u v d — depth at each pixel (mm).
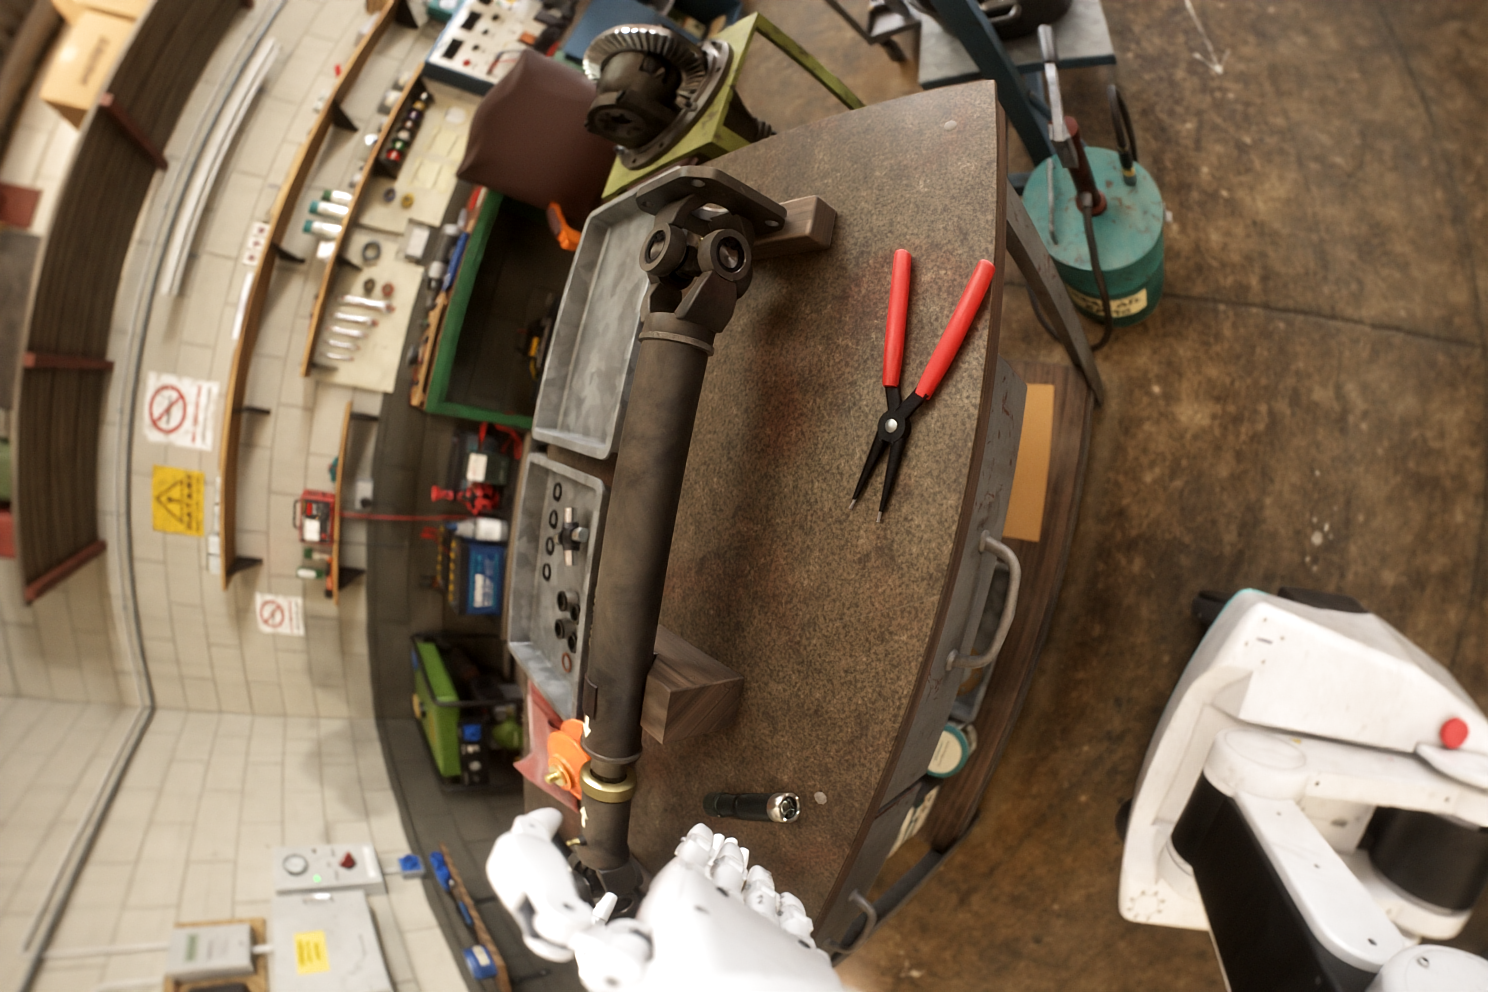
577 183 1493
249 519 1408
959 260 302
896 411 318
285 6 838
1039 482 861
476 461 1821
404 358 1906
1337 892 109
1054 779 846
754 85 1910
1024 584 858
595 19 1495
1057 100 485
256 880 669
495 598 1881
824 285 382
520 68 1134
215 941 376
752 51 1980
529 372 2271
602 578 356
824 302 381
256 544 1441
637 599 352
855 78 1480
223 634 1291
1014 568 382
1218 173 657
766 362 417
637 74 542
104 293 649
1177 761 470
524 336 2334
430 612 2159
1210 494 715
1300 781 239
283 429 1506
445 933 921
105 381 767
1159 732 533
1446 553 287
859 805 302
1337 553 481
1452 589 268
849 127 379
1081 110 902
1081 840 751
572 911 91
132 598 899
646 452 346
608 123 606
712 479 446
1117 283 704
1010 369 403
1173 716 497
